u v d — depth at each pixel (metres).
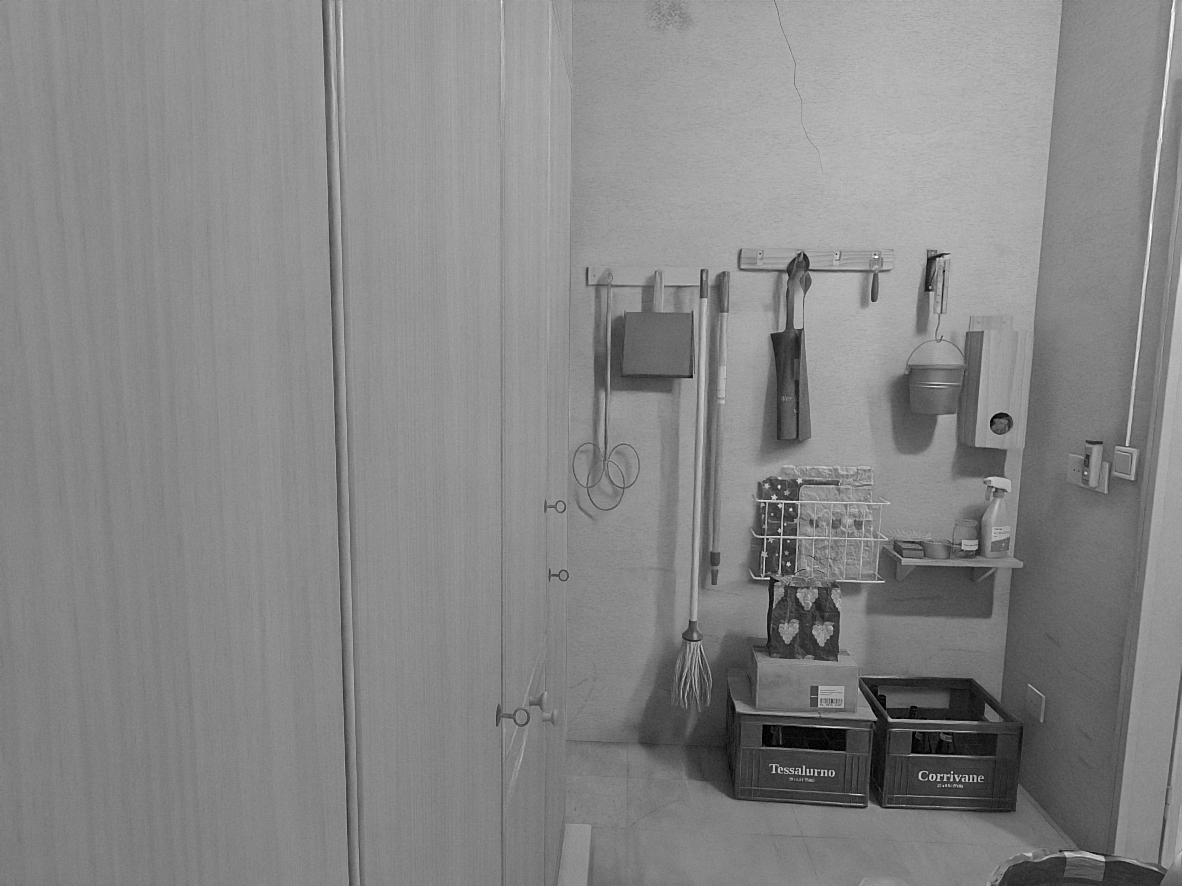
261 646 0.309
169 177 0.241
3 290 0.178
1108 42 1.915
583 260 2.285
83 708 0.207
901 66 2.169
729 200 2.241
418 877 0.558
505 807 0.973
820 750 2.120
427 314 0.551
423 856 0.571
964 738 2.319
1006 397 2.161
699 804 2.139
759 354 2.294
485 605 0.805
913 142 2.193
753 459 2.336
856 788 2.123
